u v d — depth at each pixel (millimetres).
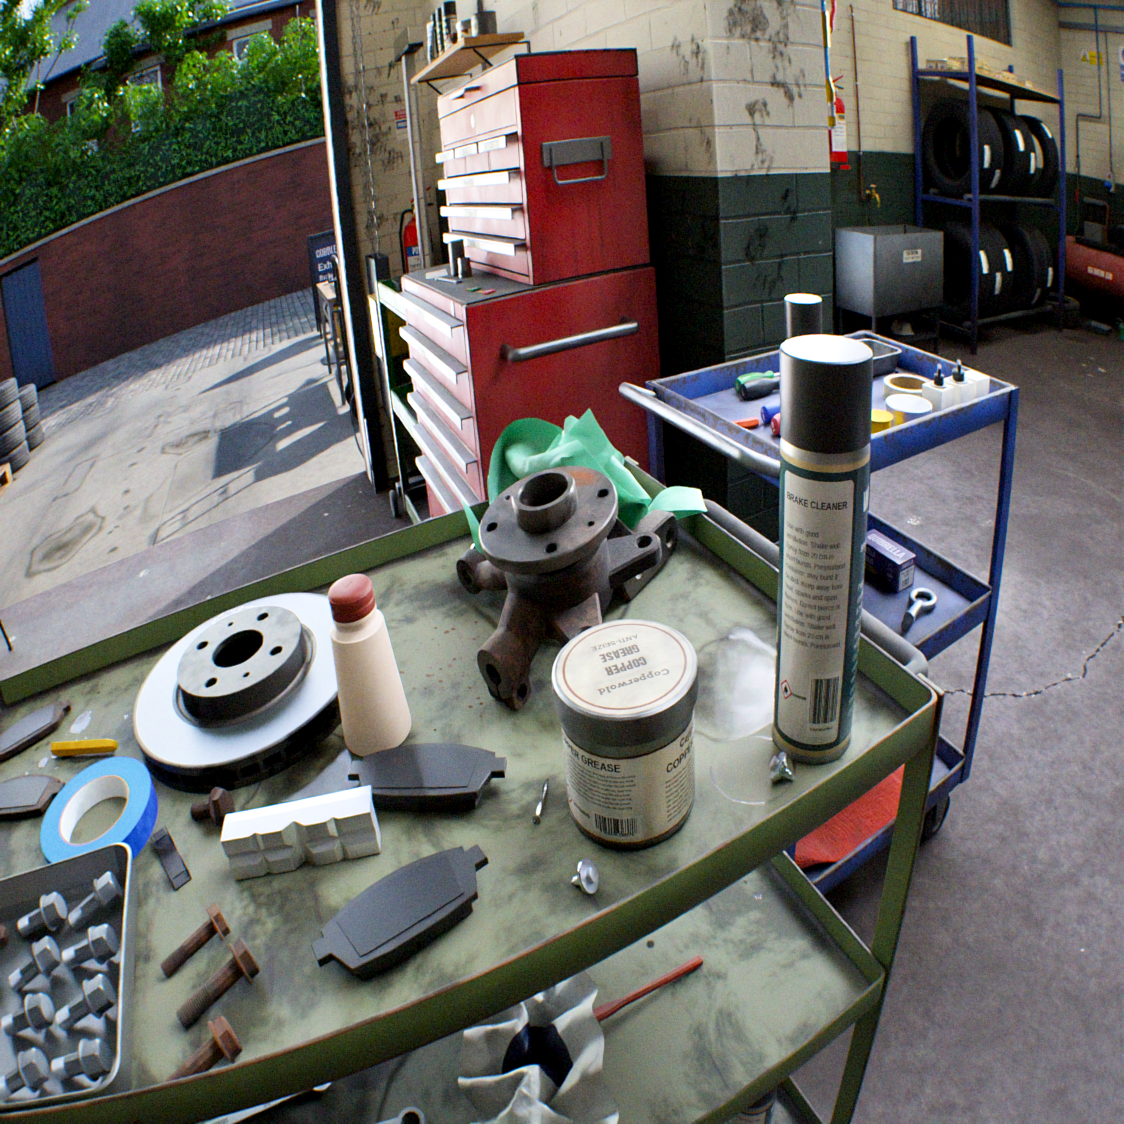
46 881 432
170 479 4339
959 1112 999
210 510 3752
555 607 615
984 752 1713
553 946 390
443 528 872
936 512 2825
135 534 3634
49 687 685
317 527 3360
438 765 540
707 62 1319
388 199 3354
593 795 473
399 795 517
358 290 3336
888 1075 1102
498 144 1414
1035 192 4909
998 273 4613
